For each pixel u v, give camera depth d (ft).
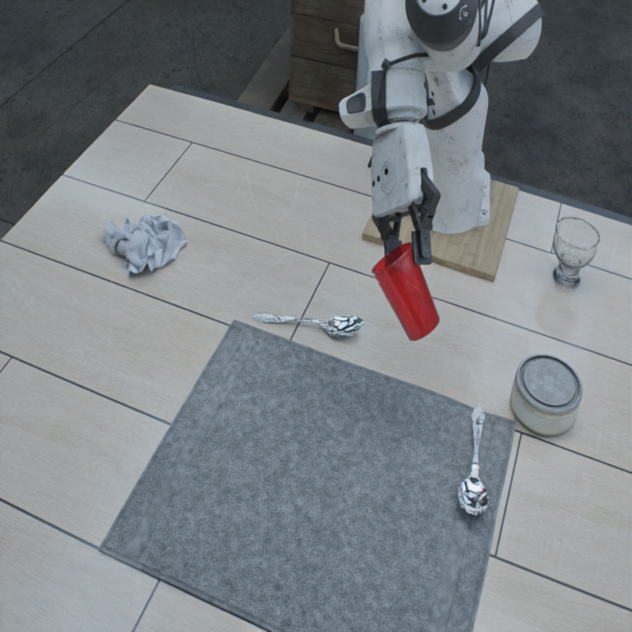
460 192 4.875
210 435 3.914
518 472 3.856
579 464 3.901
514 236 5.087
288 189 5.317
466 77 4.596
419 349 4.383
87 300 4.532
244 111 5.954
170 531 3.546
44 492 3.665
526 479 3.830
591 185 9.902
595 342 4.476
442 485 3.773
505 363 4.339
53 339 4.318
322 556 3.497
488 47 4.329
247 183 5.344
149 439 3.899
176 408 4.036
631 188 9.908
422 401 4.116
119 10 12.651
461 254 4.864
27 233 4.911
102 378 4.147
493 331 4.500
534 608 3.379
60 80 11.100
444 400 4.126
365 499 3.704
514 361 4.351
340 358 4.314
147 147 5.588
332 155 5.608
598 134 10.732
